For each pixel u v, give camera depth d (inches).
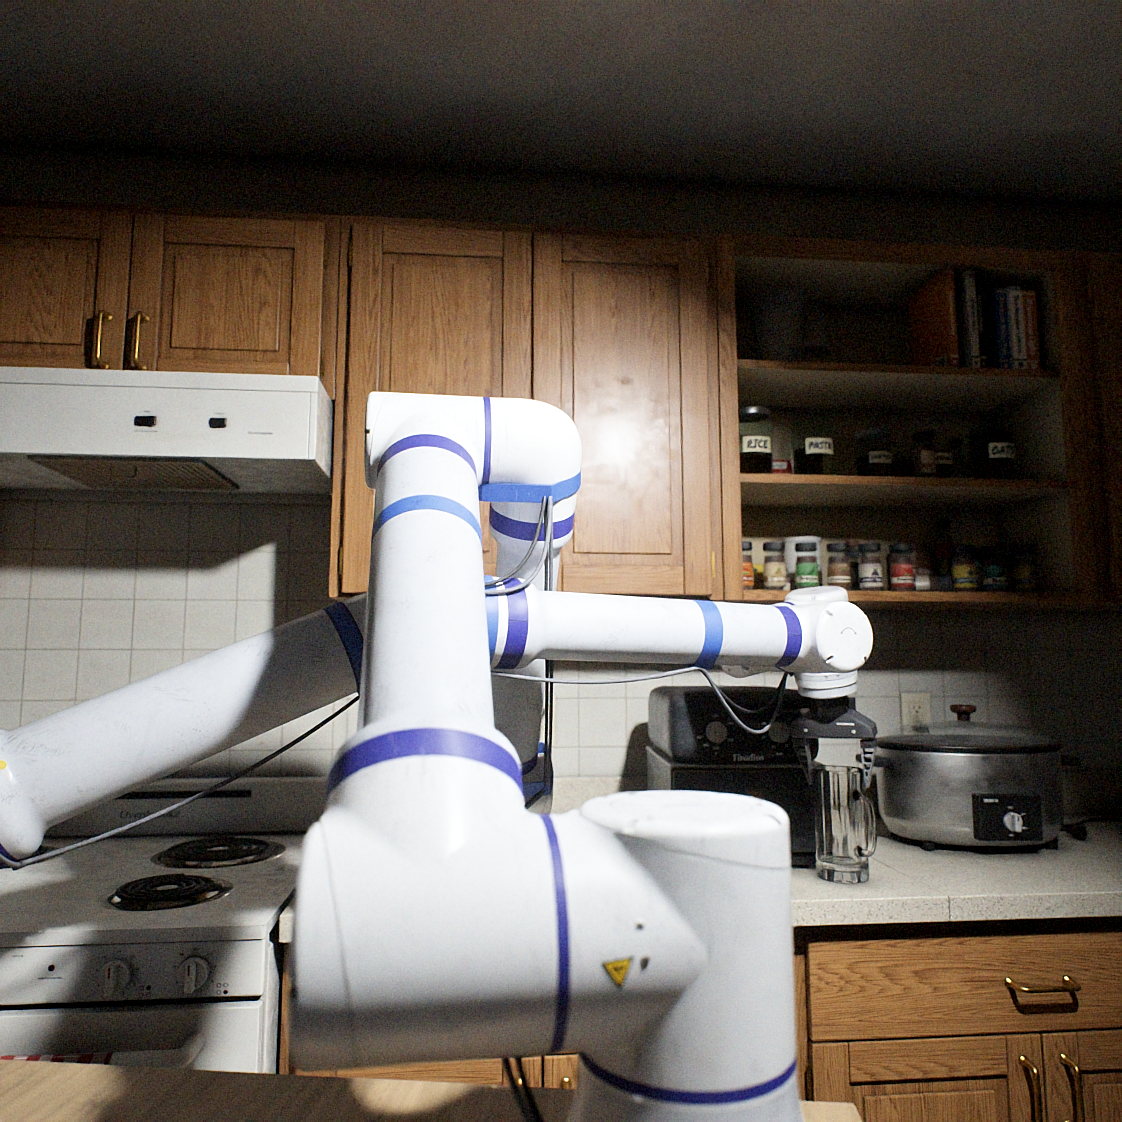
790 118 72.31
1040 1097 49.34
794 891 51.51
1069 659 79.19
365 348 63.62
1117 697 79.20
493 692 47.79
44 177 75.59
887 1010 50.41
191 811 68.14
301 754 71.64
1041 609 77.08
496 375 64.64
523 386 64.46
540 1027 21.19
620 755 74.07
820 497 73.75
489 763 25.03
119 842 65.37
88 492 72.15
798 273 74.11
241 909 47.82
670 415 65.61
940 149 76.71
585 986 21.14
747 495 72.84
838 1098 49.53
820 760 75.74
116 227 62.90
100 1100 29.77
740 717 57.77
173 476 65.82
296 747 71.67
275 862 58.91
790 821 56.55
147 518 72.74
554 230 67.06
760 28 62.00
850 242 69.44
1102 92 69.01
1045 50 64.25
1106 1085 51.25
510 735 48.52
